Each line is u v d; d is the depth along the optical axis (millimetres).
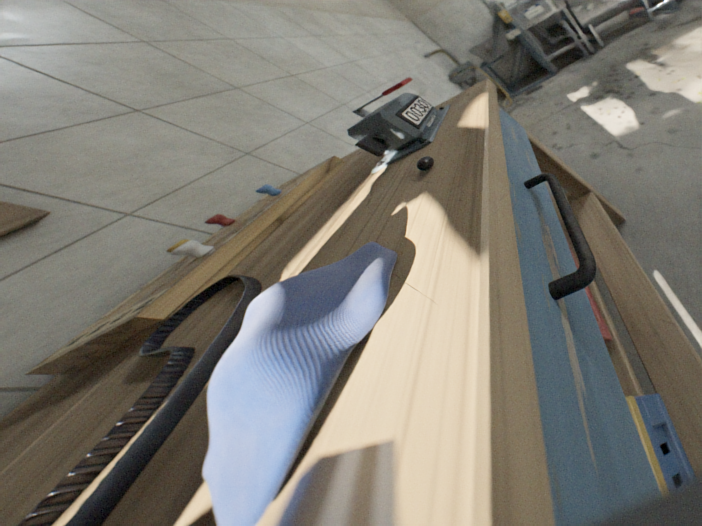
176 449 103
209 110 543
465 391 71
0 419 225
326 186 389
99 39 483
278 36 891
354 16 1592
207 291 226
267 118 634
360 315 104
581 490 83
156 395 133
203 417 110
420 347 89
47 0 465
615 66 2057
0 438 191
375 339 101
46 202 318
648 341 378
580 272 154
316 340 95
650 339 378
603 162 1131
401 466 64
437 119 393
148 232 363
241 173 505
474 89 483
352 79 1058
